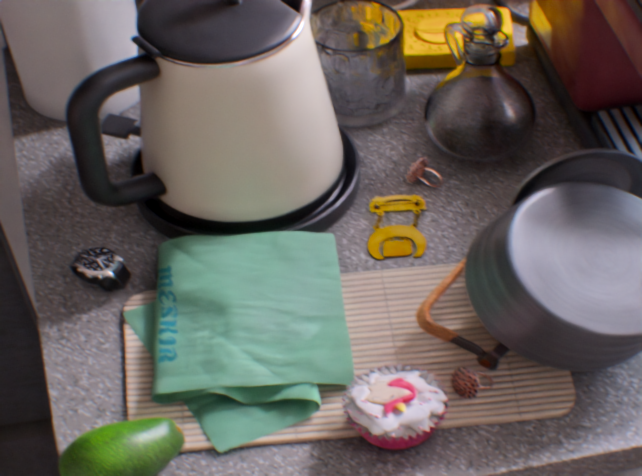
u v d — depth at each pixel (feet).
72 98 3.639
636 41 3.553
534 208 3.554
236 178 3.895
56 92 4.375
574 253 3.524
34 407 7.122
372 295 3.945
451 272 3.820
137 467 3.461
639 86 4.170
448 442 3.635
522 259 3.475
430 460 3.602
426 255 4.048
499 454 3.603
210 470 3.612
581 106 4.216
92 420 3.728
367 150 4.330
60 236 4.159
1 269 6.216
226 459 3.632
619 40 3.695
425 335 3.846
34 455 7.110
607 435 3.623
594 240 3.559
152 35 3.657
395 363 3.790
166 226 4.085
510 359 3.780
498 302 3.523
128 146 4.390
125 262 4.082
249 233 4.071
